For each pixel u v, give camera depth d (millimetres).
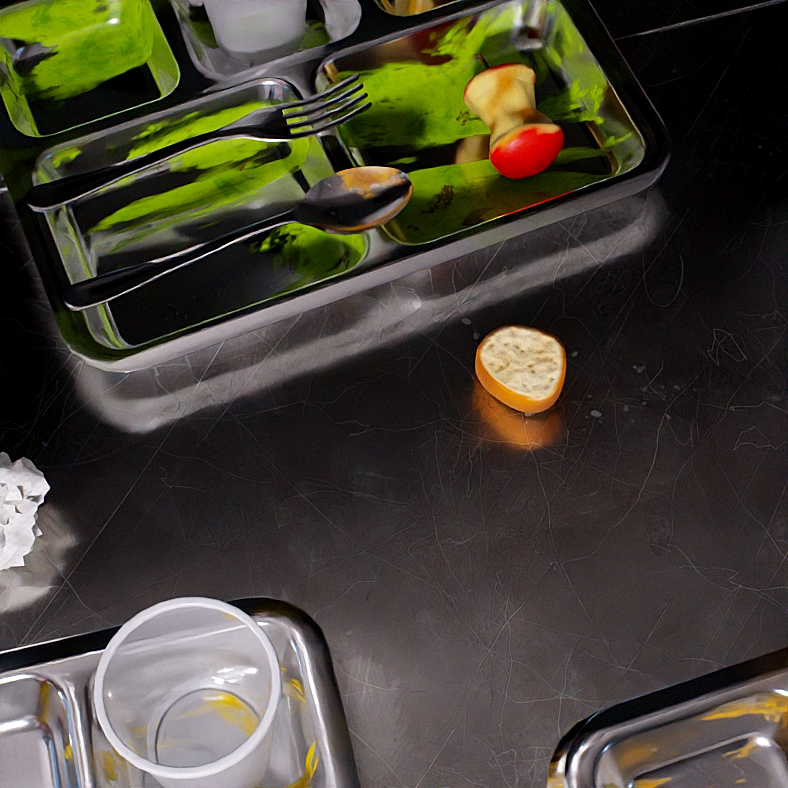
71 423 858
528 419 855
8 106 922
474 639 800
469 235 873
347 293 857
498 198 919
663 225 910
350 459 846
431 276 897
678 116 944
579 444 848
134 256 905
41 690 768
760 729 727
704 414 855
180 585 815
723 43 968
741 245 903
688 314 883
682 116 944
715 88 953
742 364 868
